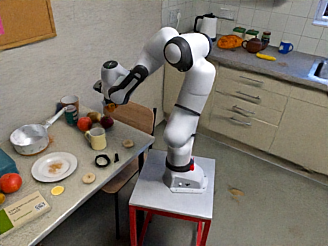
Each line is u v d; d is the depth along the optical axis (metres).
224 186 2.175
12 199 1.081
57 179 1.158
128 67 2.081
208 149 2.559
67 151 1.340
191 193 1.236
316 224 1.919
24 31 1.274
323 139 2.017
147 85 2.411
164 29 0.968
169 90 2.622
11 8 1.188
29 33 1.298
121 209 1.934
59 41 1.472
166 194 1.226
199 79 0.928
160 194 1.224
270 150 2.315
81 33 1.581
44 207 1.032
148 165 1.378
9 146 1.347
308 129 2.045
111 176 1.232
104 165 1.249
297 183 2.248
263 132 2.270
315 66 2.060
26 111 1.449
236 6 2.459
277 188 2.189
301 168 2.305
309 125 2.026
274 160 2.416
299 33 2.281
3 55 1.243
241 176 2.281
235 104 2.291
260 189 2.169
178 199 1.205
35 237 0.951
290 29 2.305
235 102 2.282
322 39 2.210
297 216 1.968
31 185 1.146
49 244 1.686
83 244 1.698
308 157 2.152
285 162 2.363
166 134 1.025
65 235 1.742
